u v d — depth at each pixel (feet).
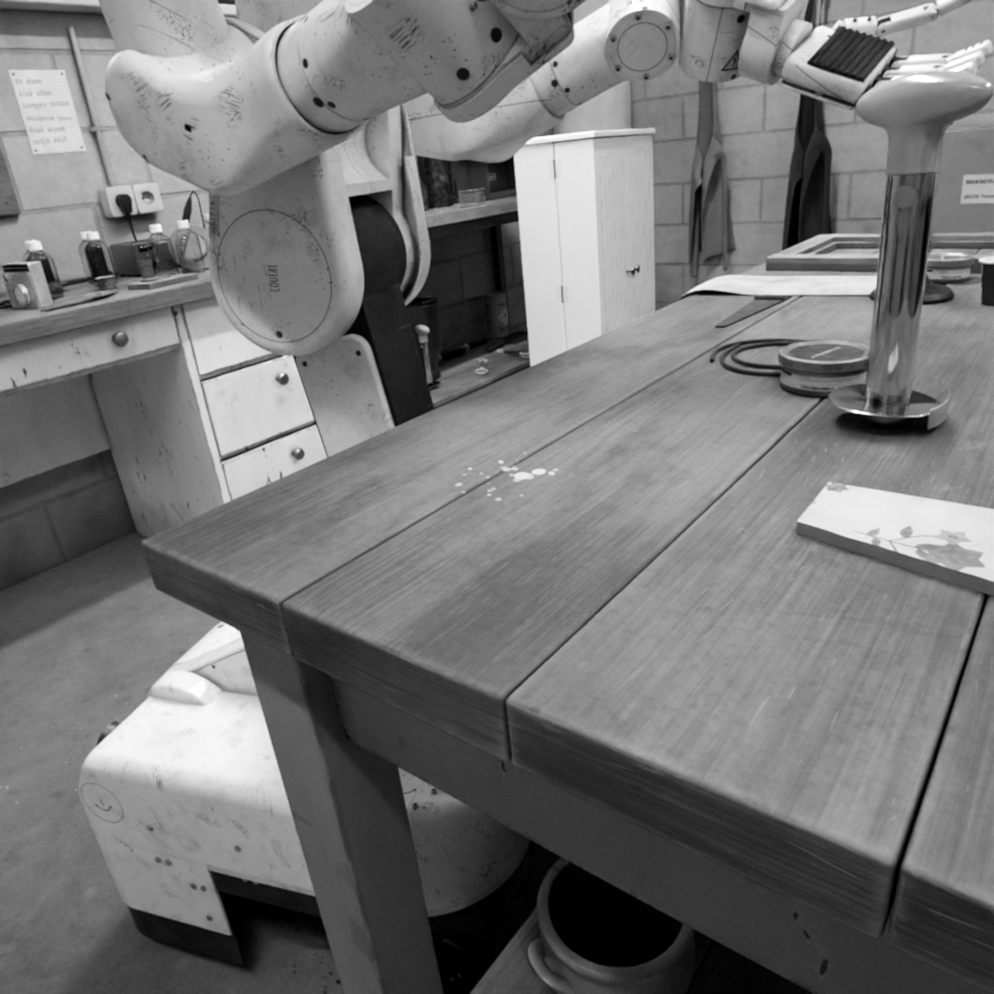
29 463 7.044
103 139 7.136
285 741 1.913
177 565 1.629
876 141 10.466
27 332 4.992
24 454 6.995
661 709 1.035
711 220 12.001
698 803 0.926
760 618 1.206
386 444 2.149
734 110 11.458
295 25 1.649
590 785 1.042
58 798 4.547
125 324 5.633
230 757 2.943
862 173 10.730
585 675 1.119
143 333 5.753
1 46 6.340
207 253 6.760
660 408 2.205
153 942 3.598
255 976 3.395
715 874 1.231
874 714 0.984
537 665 1.162
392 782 2.052
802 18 2.451
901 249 1.714
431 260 10.906
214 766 2.905
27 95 6.562
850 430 1.901
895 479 1.618
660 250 13.054
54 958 3.561
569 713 1.047
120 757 3.004
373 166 2.662
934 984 1.040
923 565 1.269
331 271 2.308
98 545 7.828
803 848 0.849
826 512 1.456
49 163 6.811
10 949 3.624
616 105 11.440
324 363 2.654
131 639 6.131
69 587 7.074
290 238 2.303
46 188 6.831
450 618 1.297
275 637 1.467
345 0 1.469
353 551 1.561
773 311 3.242
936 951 0.789
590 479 1.782
